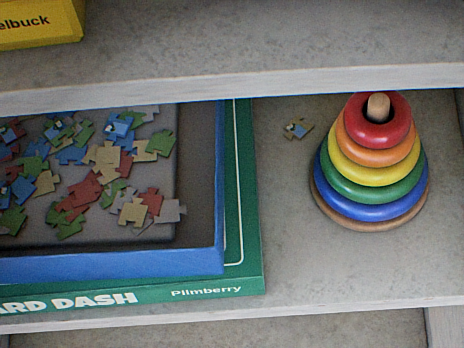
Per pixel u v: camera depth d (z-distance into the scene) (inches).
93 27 17.13
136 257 26.02
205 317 29.63
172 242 27.87
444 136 31.85
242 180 28.87
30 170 28.15
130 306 29.27
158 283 27.52
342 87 17.38
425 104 32.36
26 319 29.06
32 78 16.66
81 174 28.23
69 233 27.35
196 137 29.32
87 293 27.59
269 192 30.90
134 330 43.99
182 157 29.03
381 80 17.23
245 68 16.76
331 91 17.49
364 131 26.38
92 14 17.26
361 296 29.49
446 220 30.58
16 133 28.54
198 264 26.77
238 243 28.02
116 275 27.25
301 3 17.38
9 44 16.56
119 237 27.41
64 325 29.33
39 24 16.10
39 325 29.14
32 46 16.89
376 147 26.75
